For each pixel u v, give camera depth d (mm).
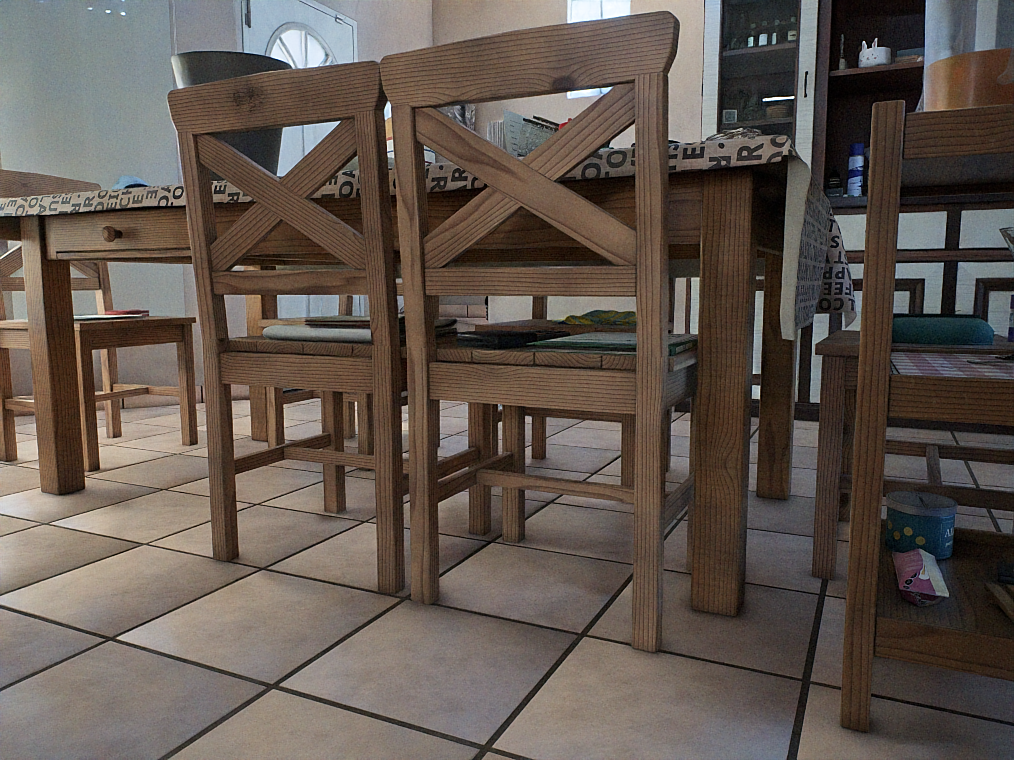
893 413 912
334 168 1325
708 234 1242
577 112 4718
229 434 1548
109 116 3328
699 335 1267
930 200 2857
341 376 1396
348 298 2753
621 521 1821
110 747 936
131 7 3325
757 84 3517
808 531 1745
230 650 1183
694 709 1016
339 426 1876
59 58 3218
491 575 1485
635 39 1043
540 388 1213
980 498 1335
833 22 3356
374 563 1551
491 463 1553
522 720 991
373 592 1409
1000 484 2148
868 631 945
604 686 1075
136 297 3452
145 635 1234
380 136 1279
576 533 1734
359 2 4383
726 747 933
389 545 1383
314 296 4162
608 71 1067
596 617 1302
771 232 1526
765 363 1974
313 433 2908
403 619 1291
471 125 4974
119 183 1878
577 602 1359
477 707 1022
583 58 1079
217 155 1424
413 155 1229
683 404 3360
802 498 2013
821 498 1448
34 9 3158
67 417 2061
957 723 982
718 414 1267
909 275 2940
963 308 2875
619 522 1814
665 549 1629
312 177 1347
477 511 1715
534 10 4766
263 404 2737
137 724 984
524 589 1417
